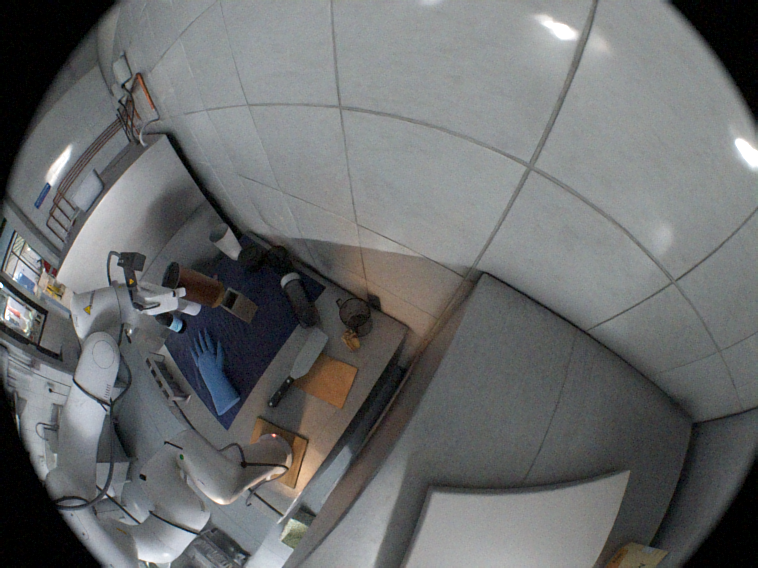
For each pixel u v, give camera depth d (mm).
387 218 321
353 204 338
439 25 86
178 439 239
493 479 181
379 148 222
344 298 716
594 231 154
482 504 152
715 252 53
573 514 126
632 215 114
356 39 116
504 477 181
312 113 214
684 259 89
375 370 623
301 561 123
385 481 183
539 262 227
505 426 208
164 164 441
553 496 145
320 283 736
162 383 462
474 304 272
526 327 260
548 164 139
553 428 202
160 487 140
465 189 212
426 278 400
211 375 555
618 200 117
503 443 199
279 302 703
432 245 317
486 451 197
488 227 235
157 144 373
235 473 259
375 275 509
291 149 289
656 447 150
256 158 355
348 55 133
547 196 163
